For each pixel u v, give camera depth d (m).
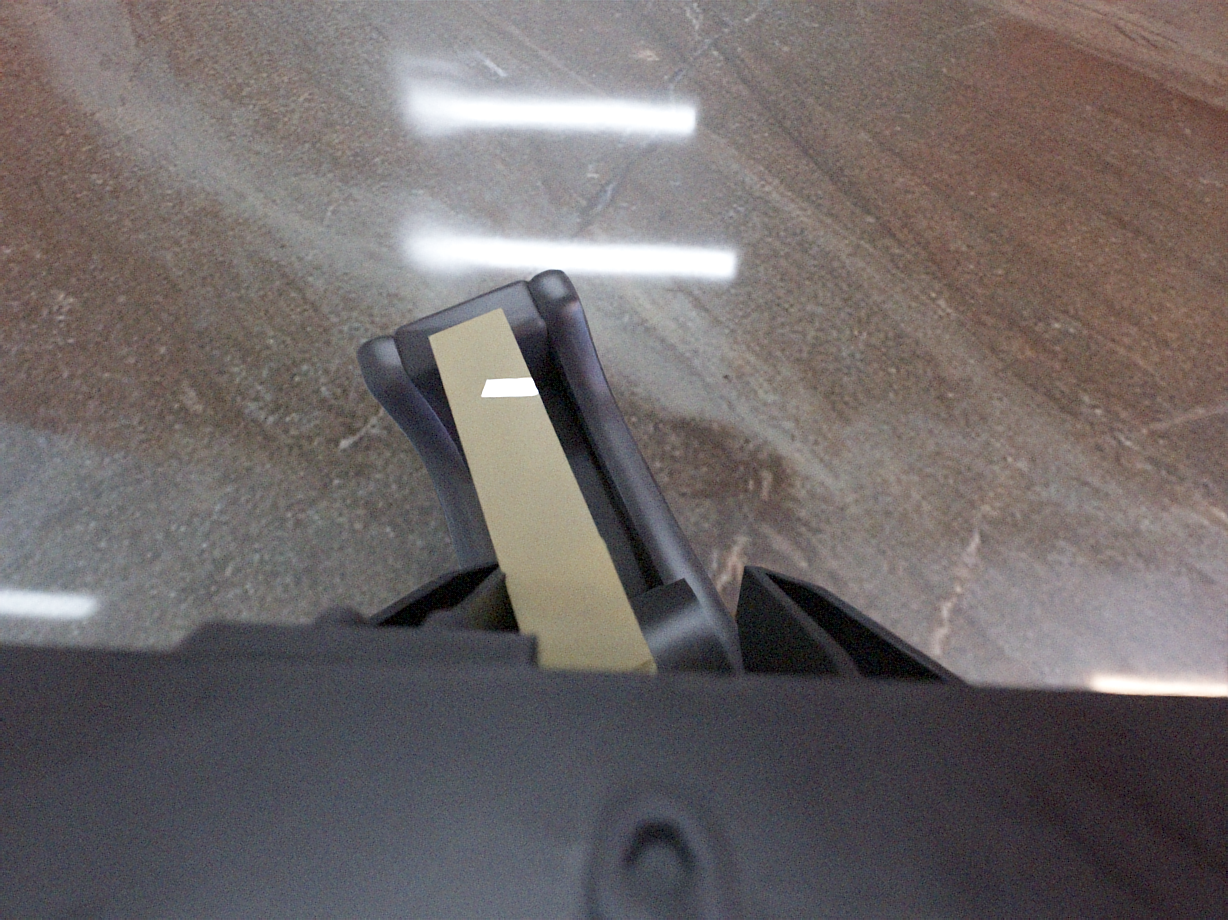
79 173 0.197
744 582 0.089
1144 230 0.179
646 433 0.158
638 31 0.216
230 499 0.153
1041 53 0.208
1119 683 0.133
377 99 0.206
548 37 0.216
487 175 0.192
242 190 0.192
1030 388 0.160
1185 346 0.164
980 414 0.158
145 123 0.204
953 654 0.136
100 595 0.145
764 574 0.084
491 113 0.202
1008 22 0.214
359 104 0.205
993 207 0.183
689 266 0.177
